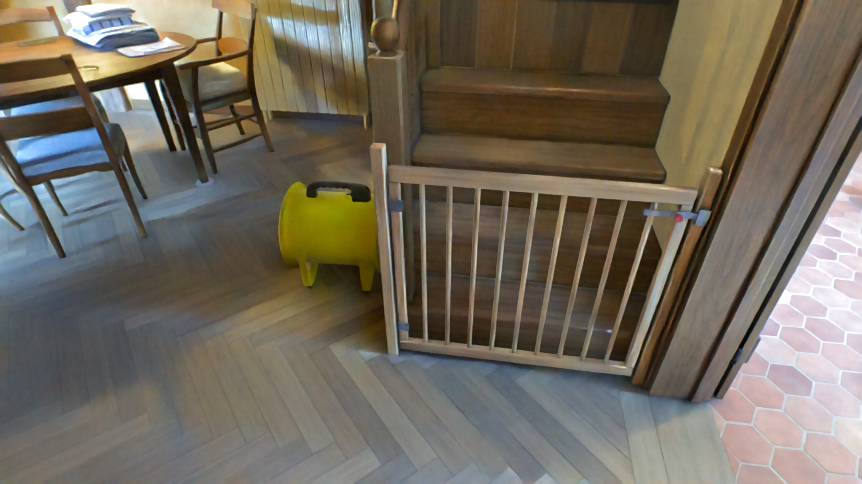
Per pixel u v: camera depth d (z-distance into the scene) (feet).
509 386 5.502
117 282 6.974
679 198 4.108
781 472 4.656
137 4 11.236
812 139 3.515
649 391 5.380
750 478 4.608
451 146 5.957
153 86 9.820
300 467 4.693
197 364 5.737
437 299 5.690
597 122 5.908
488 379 5.583
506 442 4.926
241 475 4.619
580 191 4.213
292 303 6.628
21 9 8.903
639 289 5.761
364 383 5.527
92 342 6.011
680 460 4.763
